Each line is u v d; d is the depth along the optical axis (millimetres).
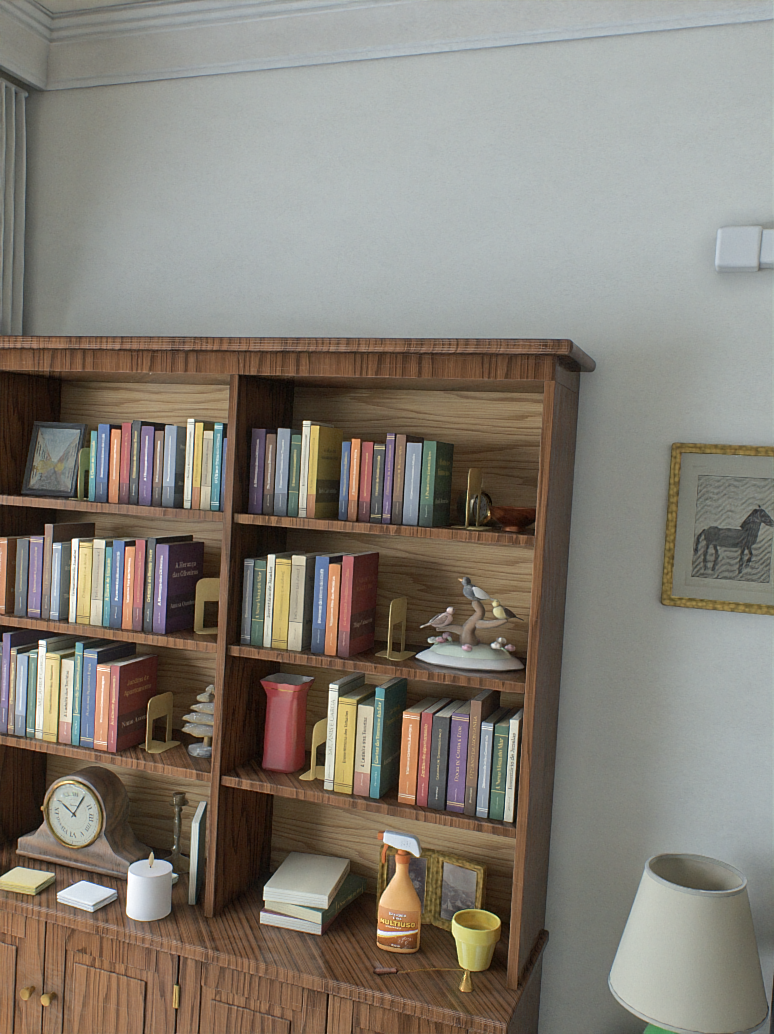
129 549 2321
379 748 2109
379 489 2110
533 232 2240
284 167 2451
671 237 2137
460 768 2050
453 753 2054
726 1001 1800
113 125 2621
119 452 2336
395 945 2105
